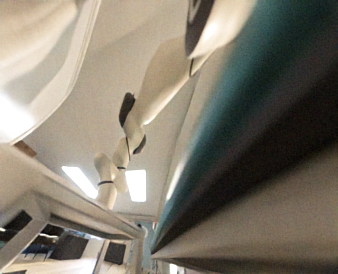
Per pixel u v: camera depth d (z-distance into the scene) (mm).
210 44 270
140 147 581
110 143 1931
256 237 69
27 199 157
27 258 2443
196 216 114
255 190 75
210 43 268
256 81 56
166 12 1125
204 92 1258
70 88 803
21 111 414
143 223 4492
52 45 370
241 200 80
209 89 1245
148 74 391
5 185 137
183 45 358
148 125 1597
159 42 1196
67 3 373
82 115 1742
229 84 61
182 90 1344
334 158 55
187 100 1389
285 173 65
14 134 503
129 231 298
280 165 61
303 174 60
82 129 1898
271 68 54
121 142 547
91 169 2630
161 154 1885
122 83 1389
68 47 478
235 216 82
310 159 59
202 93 1262
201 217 114
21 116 437
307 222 56
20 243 362
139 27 1178
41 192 156
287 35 50
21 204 152
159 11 1127
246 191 76
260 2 54
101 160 433
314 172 57
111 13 1102
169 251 263
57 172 3172
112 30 1139
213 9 237
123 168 531
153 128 1612
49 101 570
